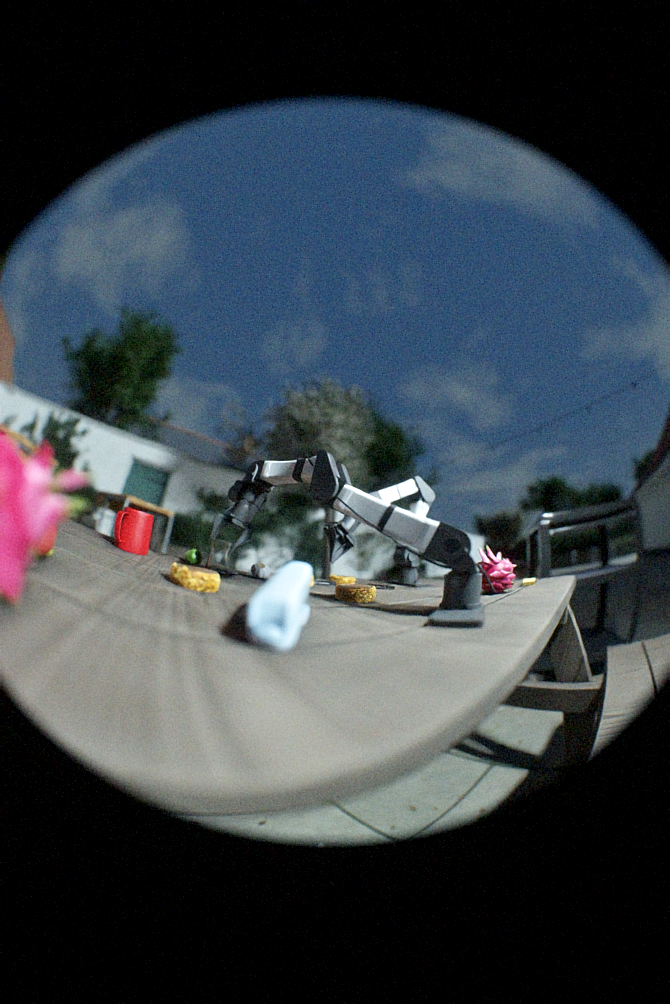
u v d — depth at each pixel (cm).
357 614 28.4
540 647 12.0
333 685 9.0
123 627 8.5
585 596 161.9
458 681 8.2
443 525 32.2
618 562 315.5
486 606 28.7
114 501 155.6
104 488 280.9
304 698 7.3
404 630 21.4
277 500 474.5
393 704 6.8
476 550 1016.9
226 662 9.6
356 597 37.9
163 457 366.7
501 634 14.7
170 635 10.6
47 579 7.0
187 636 12.0
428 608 32.2
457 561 28.1
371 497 41.8
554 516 80.1
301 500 501.6
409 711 6.0
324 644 16.0
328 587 55.7
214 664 8.9
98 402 349.8
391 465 907.3
